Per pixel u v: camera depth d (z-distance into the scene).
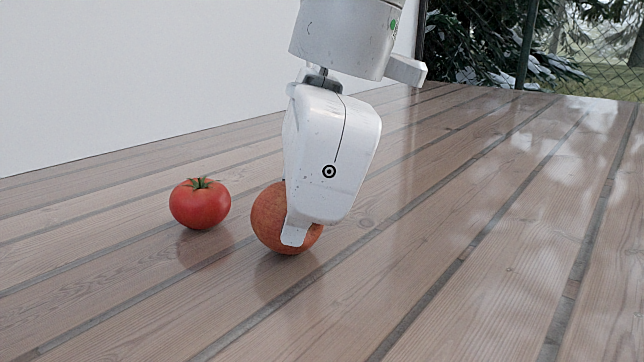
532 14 1.721
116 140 0.640
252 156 0.625
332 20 0.274
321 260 0.361
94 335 0.275
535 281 0.335
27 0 0.510
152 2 0.633
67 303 0.305
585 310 0.303
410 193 0.499
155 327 0.283
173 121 0.711
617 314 0.299
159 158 0.612
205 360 0.256
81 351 0.262
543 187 0.521
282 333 0.278
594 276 0.342
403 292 0.321
